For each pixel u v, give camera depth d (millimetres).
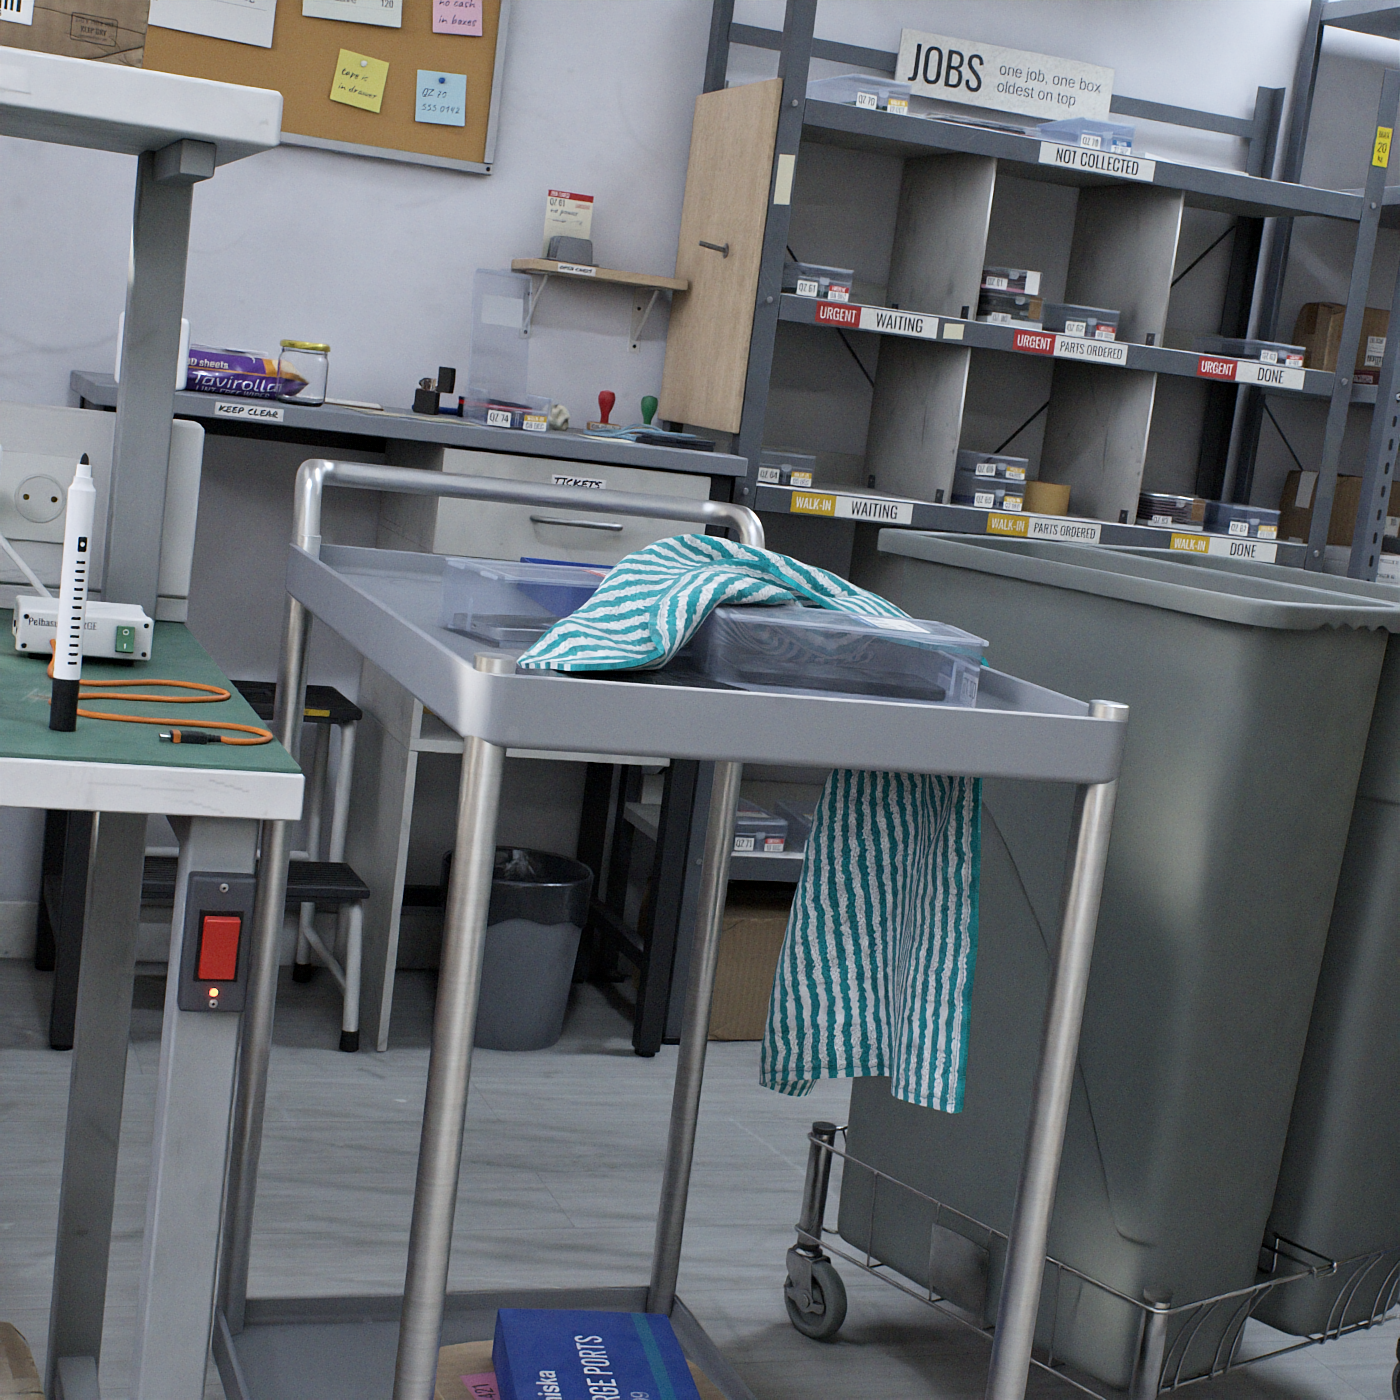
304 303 3408
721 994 3446
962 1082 1584
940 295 3493
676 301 3550
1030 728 1355
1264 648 1988
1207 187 3467
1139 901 2069
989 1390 1449
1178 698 2032
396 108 3388
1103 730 1372
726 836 1992
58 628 1283
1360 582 2487
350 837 3466
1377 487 3624
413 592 1777
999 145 3336
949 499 3424
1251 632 1984
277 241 3378
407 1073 3124
